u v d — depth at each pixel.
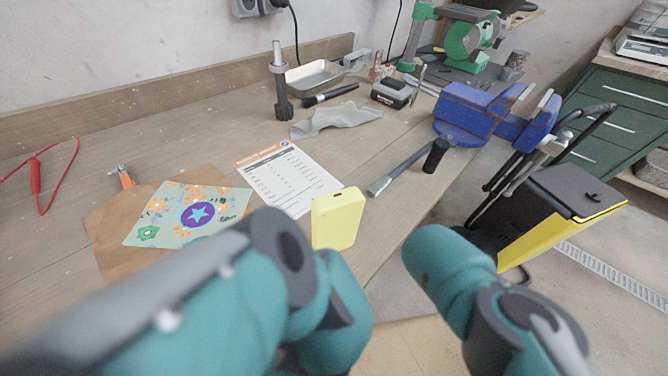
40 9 0.417
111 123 0.548
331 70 0.830
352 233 0.344
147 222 0.382
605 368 1.030
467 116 0.574
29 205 0.395
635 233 1.556
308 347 0.059
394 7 1.113
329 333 0.058
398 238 0.398
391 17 1.139
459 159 0.558
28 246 0.347
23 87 0.451
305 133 0.577
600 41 1.814
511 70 1.167
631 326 1.157
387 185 0.469
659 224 1.624
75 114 0.496
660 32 1.467
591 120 1.615
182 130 0.563
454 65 1.245
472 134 0.592
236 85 0.718
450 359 0.273
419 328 0.294
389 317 1.110
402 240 0.398
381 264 0.365
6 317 0.286
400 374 0.261
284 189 0.455
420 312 1.134
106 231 0.368
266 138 0.564
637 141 1.516
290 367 0.063
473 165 1.931
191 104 0.646
